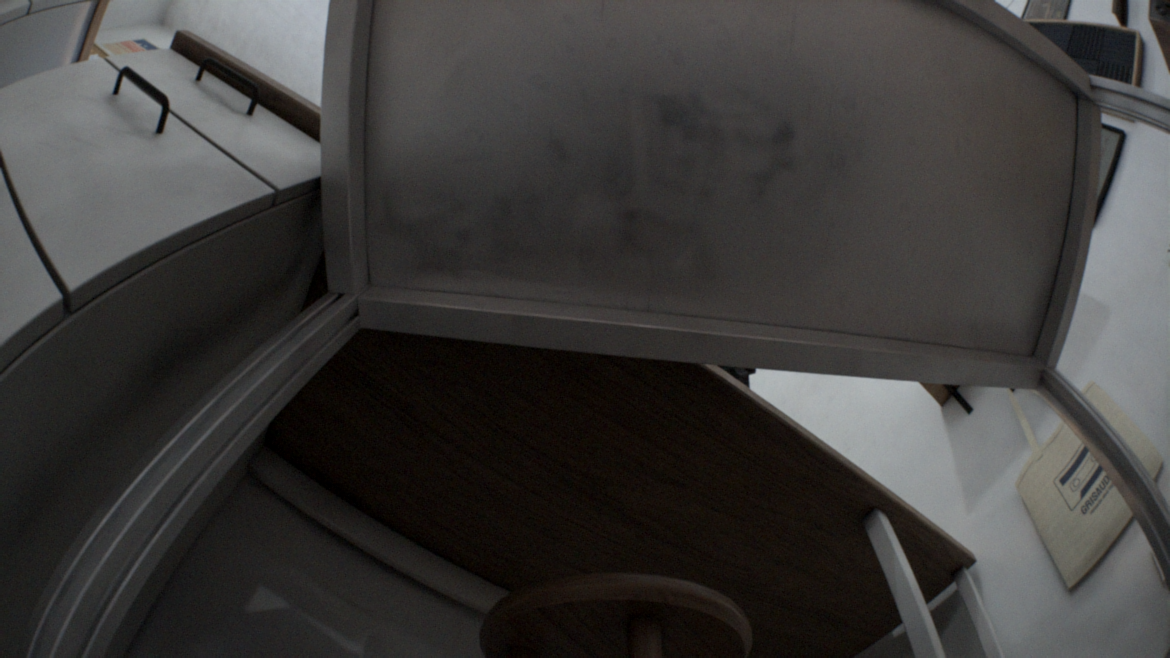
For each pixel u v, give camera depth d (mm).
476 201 495
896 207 460
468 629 794
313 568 700
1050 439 755
